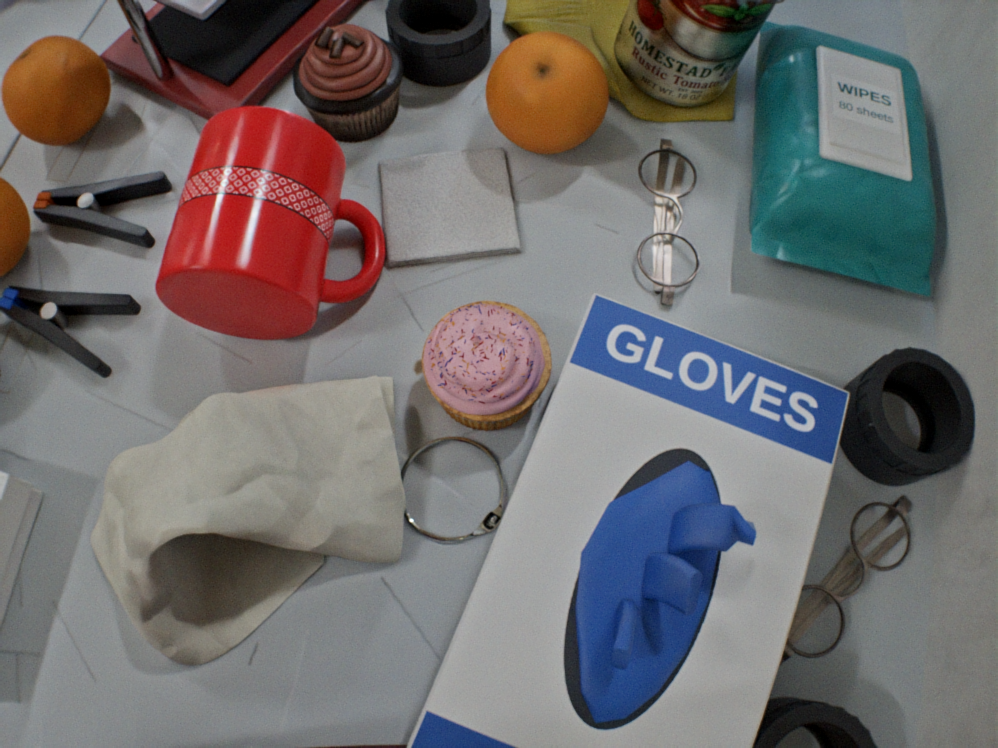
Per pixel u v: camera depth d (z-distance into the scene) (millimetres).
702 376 305
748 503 286
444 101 436
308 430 329
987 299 335
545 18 463
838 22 475
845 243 371
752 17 360
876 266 375
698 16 362
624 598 269
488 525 345
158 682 316
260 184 321
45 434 358
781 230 375
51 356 373
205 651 316
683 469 289
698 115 433
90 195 392
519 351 325
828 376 376
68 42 381
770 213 371
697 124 434
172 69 422
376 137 426
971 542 310
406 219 400
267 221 317
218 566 332
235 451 292
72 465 352
